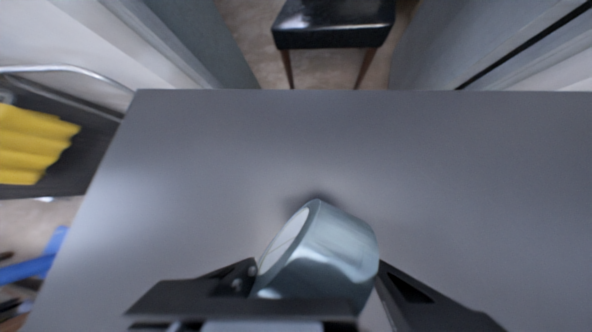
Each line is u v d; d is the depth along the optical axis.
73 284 0.272
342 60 1.096
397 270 0.085
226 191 0.261
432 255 0.193
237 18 1.384
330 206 0.127
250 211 0.246
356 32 0.605
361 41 0.638
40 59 0.406
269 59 1.213
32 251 1.189
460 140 0.217
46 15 0.270
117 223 0.284
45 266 0.988
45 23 0.288
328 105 0.265
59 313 0.264
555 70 0.303
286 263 0.082
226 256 0.237
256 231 0.238
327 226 0.100
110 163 0.321
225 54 0.705
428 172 0.215
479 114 0.221
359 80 0.889
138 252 0.264
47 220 1.234
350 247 0.092
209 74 0.541
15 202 1.343
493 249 0.185
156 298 0.063
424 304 0.066
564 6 0.261
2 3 0.258
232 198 0.257
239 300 0.058
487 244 0.187
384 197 0.218
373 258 0.090
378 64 1.040
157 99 0.339
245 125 0.285
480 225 0.192
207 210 0.259
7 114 0.462
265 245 0.231
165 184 0.286
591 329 0.157
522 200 0.190
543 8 0.274
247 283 0.093
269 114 0.281
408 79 0.727
